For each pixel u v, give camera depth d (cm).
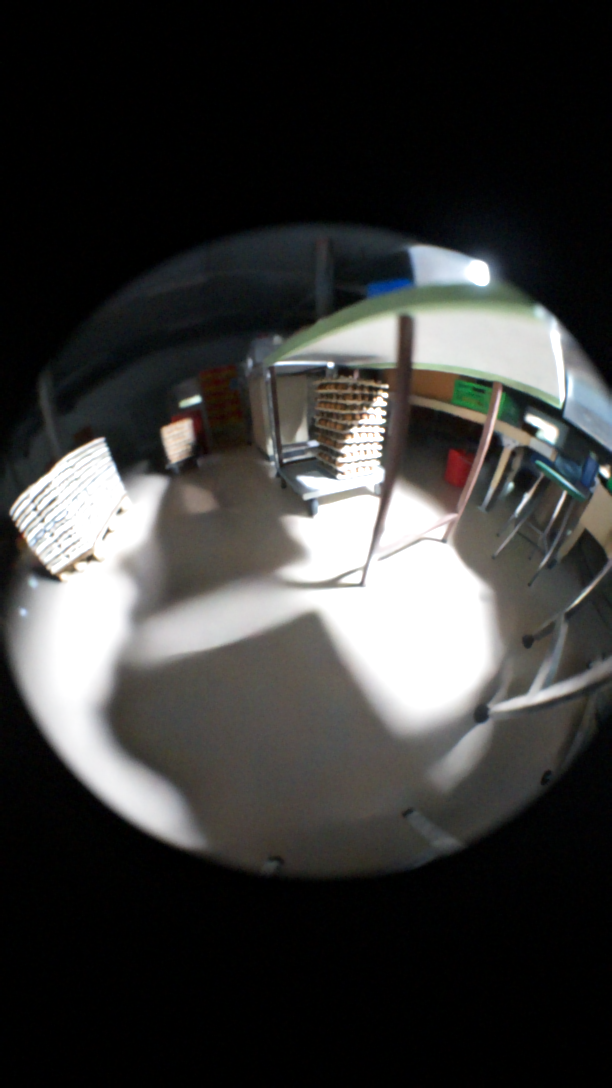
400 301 12.2
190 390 1115.8
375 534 53.0
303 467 116.1
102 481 85.0
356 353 58.0
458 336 18.8
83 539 63.9
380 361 68.7
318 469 113.2
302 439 164.5
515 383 26.6
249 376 113.9
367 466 103.5
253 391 136.9
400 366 23.3
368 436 89.7
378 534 52.2
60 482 40.0
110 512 95.3
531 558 76.6
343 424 81.5
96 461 75.5
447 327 16.8
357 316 20.6
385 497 43.8
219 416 324.2
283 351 51.0
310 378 118.3
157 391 647.0
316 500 97.9
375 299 14.7
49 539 43.3
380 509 47.2
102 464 83.3
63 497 43.6
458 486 135.8
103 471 89.0
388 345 40.6
